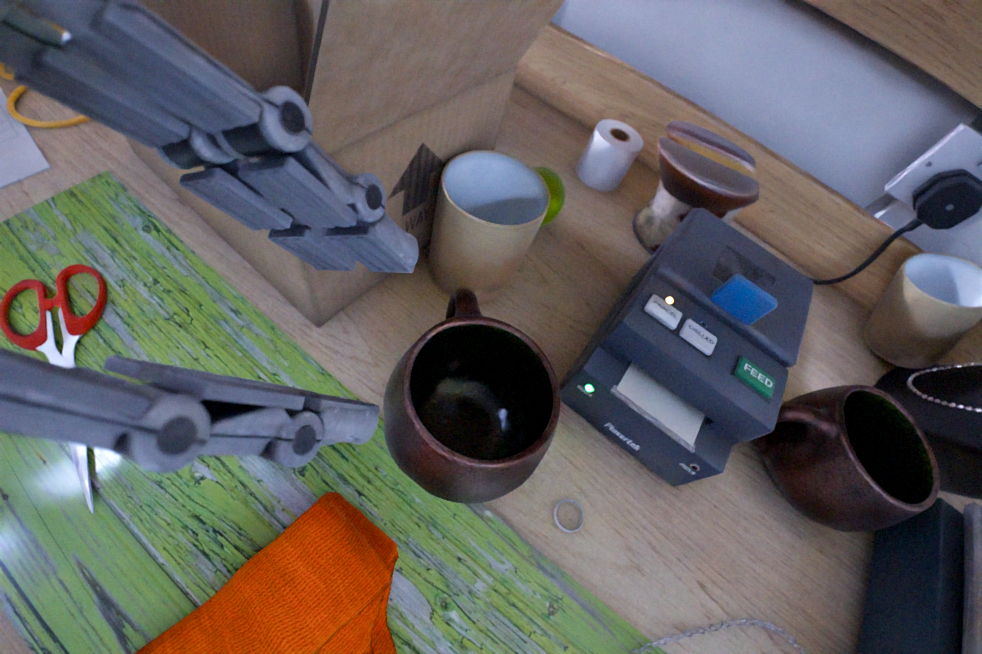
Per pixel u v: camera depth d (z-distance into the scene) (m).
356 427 0.126
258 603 0.193
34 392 0.058
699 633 0.256
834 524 0.282
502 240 0.285
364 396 0.298
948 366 0.385
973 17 0.280
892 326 0.403
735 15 0.410
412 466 0.225
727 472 0.326
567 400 0.312
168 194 0.353
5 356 0.055
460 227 0.283
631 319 0.260
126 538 0.220
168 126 0.096
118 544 0.218
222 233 0.327
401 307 0.343
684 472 0.281
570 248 0.421
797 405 0.282
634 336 0.259
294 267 0.261
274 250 0.266
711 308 0.277
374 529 0.239
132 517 0.226
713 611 0.269
